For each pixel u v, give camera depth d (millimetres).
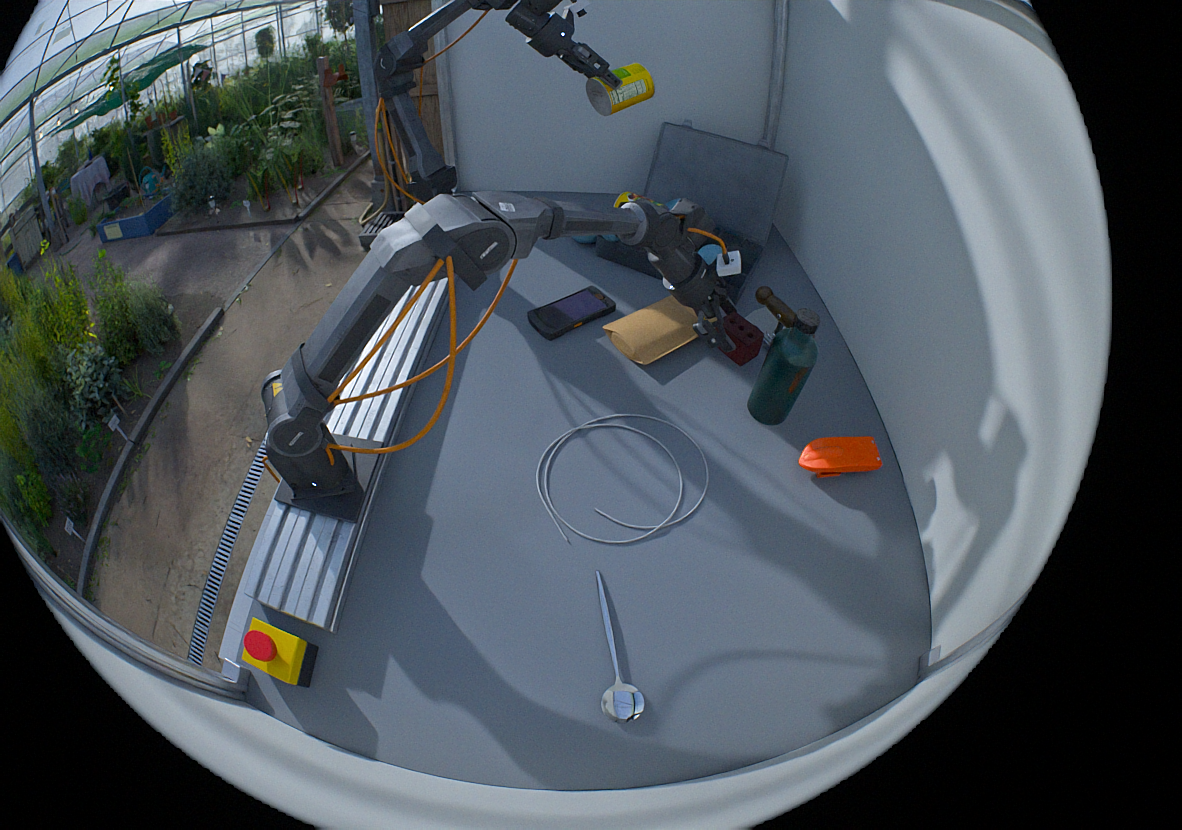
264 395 438
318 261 2544
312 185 3503
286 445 412
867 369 648
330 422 590
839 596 361
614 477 563
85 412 1345
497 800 162
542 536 497
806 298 858
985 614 127
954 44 302
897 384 547
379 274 403
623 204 605
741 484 533
